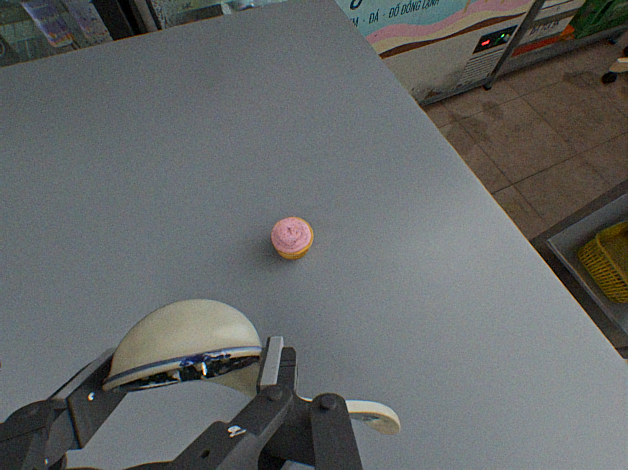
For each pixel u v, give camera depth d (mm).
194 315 129
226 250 489
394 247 503
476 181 563
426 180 559
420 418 405
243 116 604
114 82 628
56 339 426
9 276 459
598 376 435
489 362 436
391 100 638
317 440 90
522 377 430
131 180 535
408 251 501
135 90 621
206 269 475
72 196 518
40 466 92
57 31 812
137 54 664
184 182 537
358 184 550
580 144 1681
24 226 492
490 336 451
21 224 494
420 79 1477
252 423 97
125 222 502
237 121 598
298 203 529
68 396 116
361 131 600
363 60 684
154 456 377
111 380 117
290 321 449
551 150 1655
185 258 481
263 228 508
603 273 1074
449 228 521
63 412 114
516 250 509
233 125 594
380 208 532
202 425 392
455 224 525
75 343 425
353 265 487
